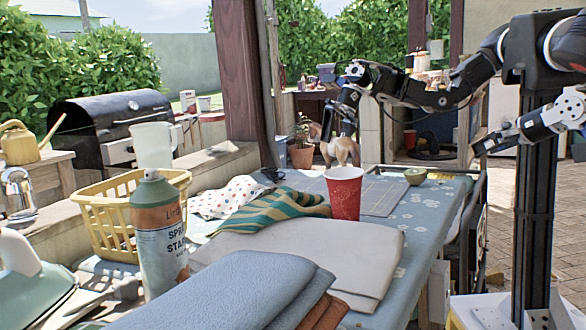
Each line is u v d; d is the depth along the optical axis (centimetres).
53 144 261.2
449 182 112.1
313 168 468.9
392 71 114.3
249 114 140.4
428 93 113.6
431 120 288.7
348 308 50.8
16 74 832.8
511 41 104.9
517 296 117.0
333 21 1517.1
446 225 89.2
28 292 63.7
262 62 139.1
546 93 101.7
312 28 1522.2
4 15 835.0
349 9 1481.0
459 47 499.6
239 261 51.3
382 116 255.8
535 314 114.1
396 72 114.1
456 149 267.4
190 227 96.2
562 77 96.5
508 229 294.7
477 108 294.3
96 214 78.8
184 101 372.1
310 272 49.1
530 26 97.2
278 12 1562.6
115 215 93.8
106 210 77.3
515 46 103.4
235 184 103.1
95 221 84.4
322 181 119.9
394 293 65.2
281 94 489.5
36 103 831.5
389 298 64.0
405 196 104.5
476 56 115.1
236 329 37.1
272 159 146.4
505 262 252.8
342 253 74.9
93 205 78.2
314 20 1536.7
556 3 452.8
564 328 115.8
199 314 39.4
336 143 108.6
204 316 38.9
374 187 111.6
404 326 61.4
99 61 983.7
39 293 65.2
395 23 1375.6
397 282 68.0
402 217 92.4
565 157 442.3
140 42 1089.8
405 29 1365.3
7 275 62.8
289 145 506.8
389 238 75.4
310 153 455.4
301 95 523.4
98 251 82.5
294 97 527.1
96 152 245.6
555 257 255.8
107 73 979.1
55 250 82.8
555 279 112.9
